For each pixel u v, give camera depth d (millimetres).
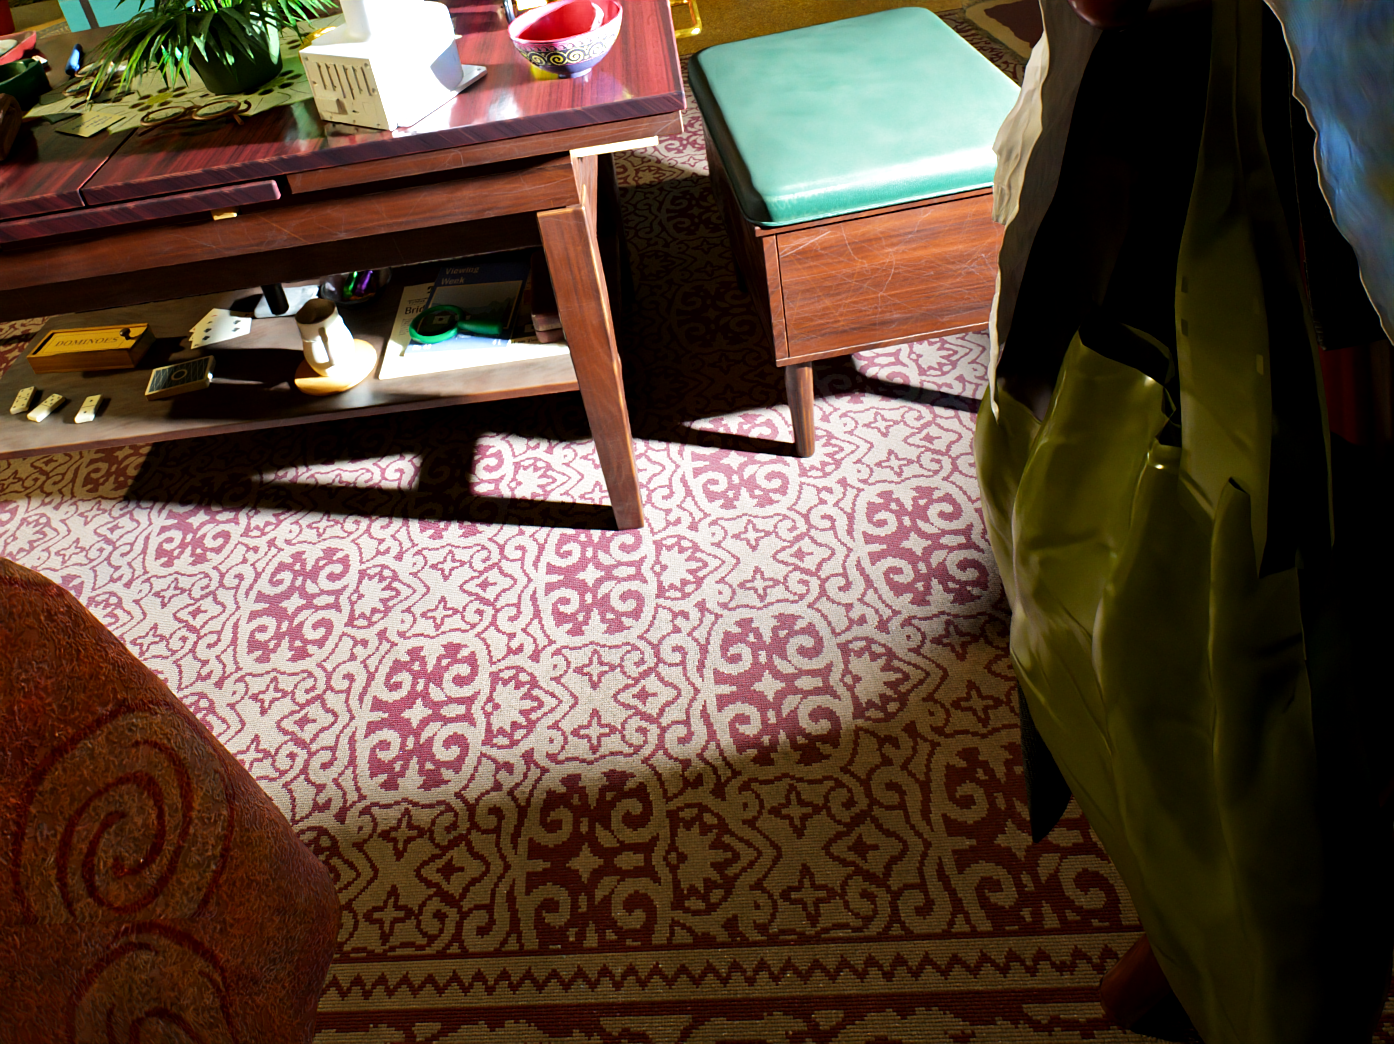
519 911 900
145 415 1380
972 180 1080
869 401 1361
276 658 1192
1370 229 344
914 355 1421
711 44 2587
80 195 1010
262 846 351
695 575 1173
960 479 1216
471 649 1148
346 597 1250
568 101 950
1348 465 419
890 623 1070
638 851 923
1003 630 1038
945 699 988
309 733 1097
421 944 893
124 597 1325
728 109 1278
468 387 1290
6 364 1903
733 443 1344
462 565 1257
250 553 1348
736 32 2624
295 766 1066
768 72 1339
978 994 782
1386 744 470
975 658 1018
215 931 336
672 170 2034
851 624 1079
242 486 1468
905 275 1148
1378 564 432
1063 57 387
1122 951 787
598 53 963
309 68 1005
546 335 1319
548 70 979
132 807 322
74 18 3366
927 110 1159
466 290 1473
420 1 1003
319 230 1058
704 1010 809
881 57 1306
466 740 1052
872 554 1149
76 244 1084
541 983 848
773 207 1089
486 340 1355
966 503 1184
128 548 1404
